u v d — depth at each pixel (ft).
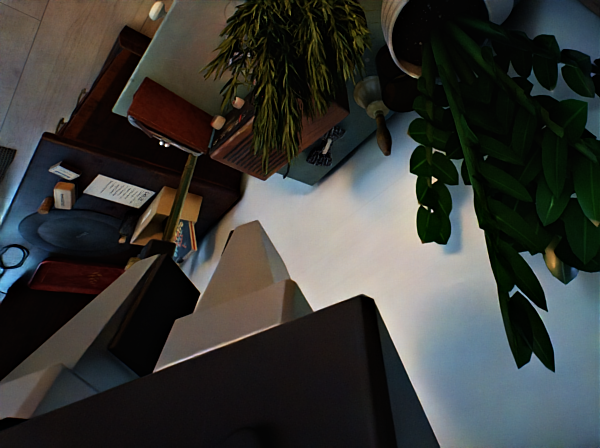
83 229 3.573
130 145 3.273
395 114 2.388
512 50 1.322
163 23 1.585
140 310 0.256
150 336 0.257
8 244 3.508
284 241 2.752
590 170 0.941
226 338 0.179
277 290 0.198
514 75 1.779
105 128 3.194
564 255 1.090
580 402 1.060
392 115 2.409
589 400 1.047
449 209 1.266
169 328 0.278
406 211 1.926
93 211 3.415
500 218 0.975
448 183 1.278
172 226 2.261
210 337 0.182
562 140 1.000
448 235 1.240
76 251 3.807
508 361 1.249
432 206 1.230
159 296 0.278
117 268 4.117
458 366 1.369
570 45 1.614
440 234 1.230
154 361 0.253
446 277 1.573
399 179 2.079
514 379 1.212
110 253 3.966
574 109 0.886
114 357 0.231
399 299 1.710
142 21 4.011
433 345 1.481
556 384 1.121
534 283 0.882
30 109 4.501
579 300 1.172
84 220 3.474
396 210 1.987
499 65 1.276
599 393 1.038
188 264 4.162
